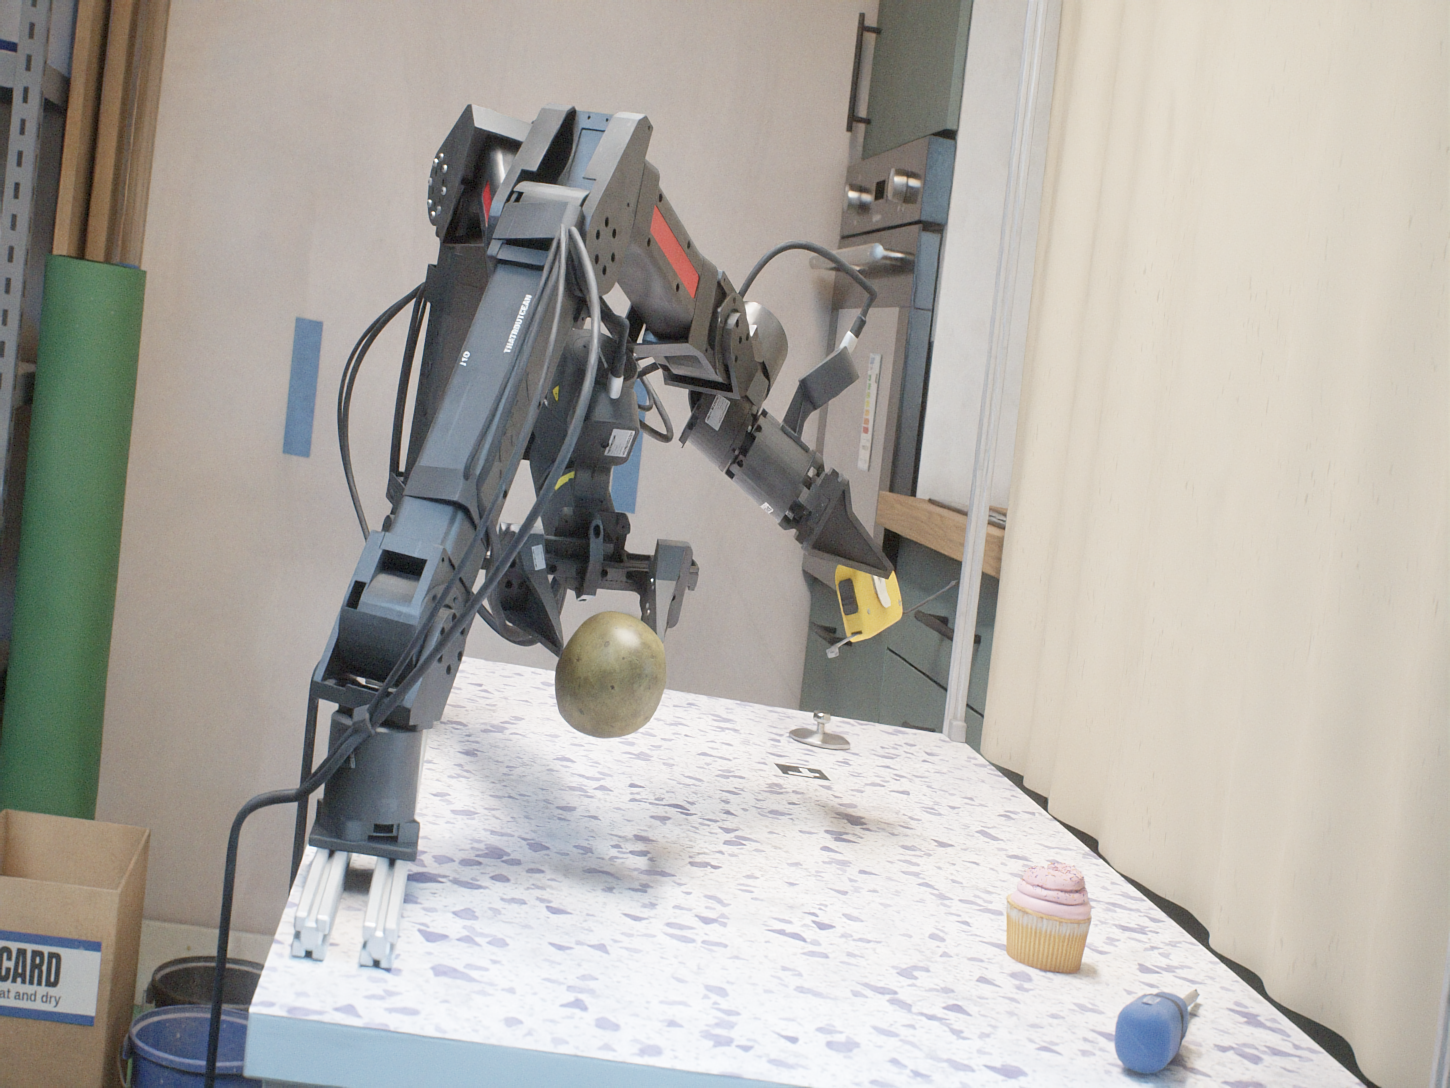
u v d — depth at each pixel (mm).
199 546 3399
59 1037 2575
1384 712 1321
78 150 3089
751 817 1673
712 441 1658
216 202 3366
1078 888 1367
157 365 3368
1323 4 1539
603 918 1292
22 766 2923
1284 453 1478
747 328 1626
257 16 3357
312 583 3434
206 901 3440
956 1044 1166
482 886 1314
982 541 2272
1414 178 1332
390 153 3408
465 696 1983
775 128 3513
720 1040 1096
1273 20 1607
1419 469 1306
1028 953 1364
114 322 2911
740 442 1654
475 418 1319
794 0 3504
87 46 3086
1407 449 1320
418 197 3420
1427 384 1305
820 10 3513
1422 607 1263
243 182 3371
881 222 3208
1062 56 2252
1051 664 2029
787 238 3530
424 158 3418
